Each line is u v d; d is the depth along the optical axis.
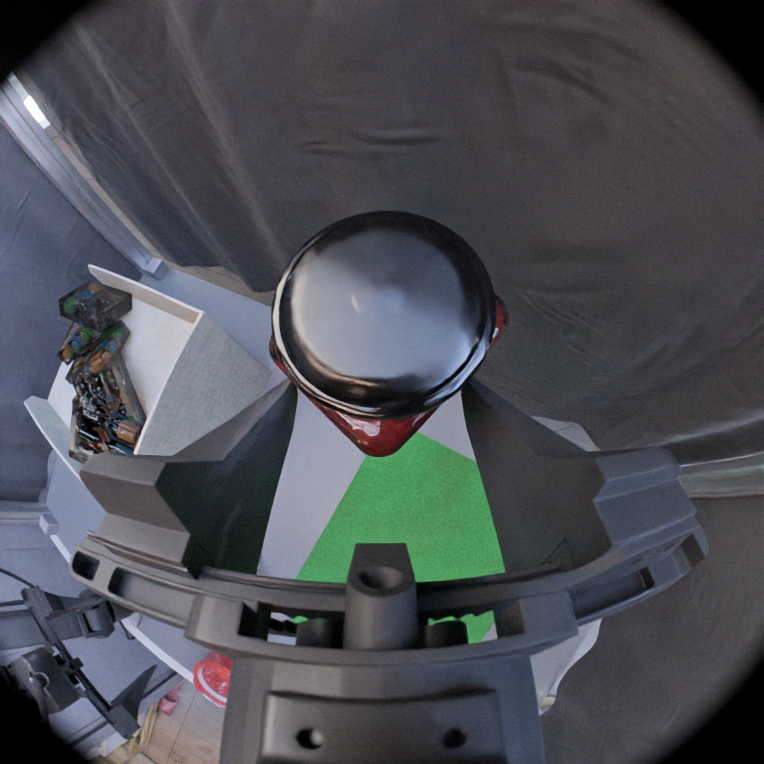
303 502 0.442
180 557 0.052
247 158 0.215
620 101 0.075
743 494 0.187
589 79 0.076
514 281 0.250
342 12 0.082
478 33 0.083
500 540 0.093
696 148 0.062
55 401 0.350
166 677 0.669
